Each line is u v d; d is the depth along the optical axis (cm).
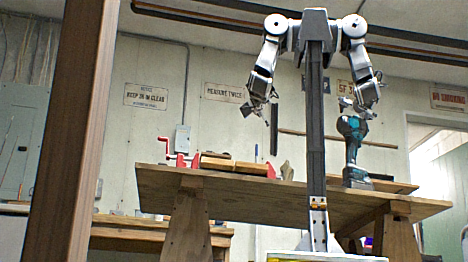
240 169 175.9
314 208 148.1
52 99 40.3
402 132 419.7
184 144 371.3
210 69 403.1
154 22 382.2
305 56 169.6
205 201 161.7
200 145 380.6
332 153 400.8
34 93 358.2
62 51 41.7
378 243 172.8
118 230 308.9
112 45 50.5
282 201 183.7
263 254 363.5
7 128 346.6
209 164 172.7
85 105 40.6
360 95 154.4
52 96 40.3
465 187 467.2
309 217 146.7
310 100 159.7
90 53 42.1
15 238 297.7
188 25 382.7
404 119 424.2
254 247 363.8
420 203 174.2
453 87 444.1
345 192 169.0
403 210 172.2
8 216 300.8
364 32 163.4
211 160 171.6
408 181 406.1
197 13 360.2
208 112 390.6
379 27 355.8
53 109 40.0
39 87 360.3
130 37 397.8
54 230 37.2
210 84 398.6
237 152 384.8
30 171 340.7
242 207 195.1
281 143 394.7
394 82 434.1
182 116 385.2
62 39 42.1
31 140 347.2
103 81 46.3
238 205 192.7
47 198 37.8
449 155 493.9
